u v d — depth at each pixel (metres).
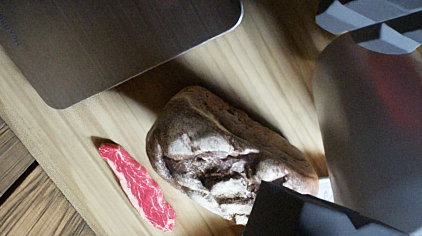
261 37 0.377
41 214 0.476
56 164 0.491
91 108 0.444
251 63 0.391
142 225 0.520
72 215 0.521
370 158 0.168
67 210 0.516
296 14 0.362
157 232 0.522
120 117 0.444
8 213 0.437
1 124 0.468
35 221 0.465
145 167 0.473
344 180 0.179
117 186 0.494
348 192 0.170
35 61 0.405
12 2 0.378
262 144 0.366
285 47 0.378
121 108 0.438
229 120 0.367
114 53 0.388
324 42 0.370
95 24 0.376
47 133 0.470
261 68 0.392
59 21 0.380
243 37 0.379
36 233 0.460
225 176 0.336
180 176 0.347
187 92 0.370
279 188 0.061
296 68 0.386
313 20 0.362
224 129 0.350
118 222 0.524
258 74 0.395
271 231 0.055
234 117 0.378
